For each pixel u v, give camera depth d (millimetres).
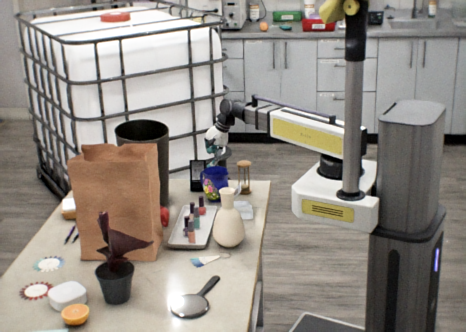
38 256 2288
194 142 4184
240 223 2269
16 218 4348
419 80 5105
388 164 2048
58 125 4221
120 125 2630
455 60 5020
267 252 3831
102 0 8184
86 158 2279
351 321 3197
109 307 1991
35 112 4685
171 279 2123
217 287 2071
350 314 3249
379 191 2105
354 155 2013
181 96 4062
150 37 3914
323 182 2187
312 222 4155
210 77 4126
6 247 3991
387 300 2181
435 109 2089
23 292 2081
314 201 2099
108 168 2117
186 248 2298
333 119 2229
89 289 2085
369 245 2176
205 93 4142
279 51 5148
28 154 5424
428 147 1994
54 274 2175
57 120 4216
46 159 4611
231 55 5202
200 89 4115
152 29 4026
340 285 3488
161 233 2357
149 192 2140
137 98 3917
